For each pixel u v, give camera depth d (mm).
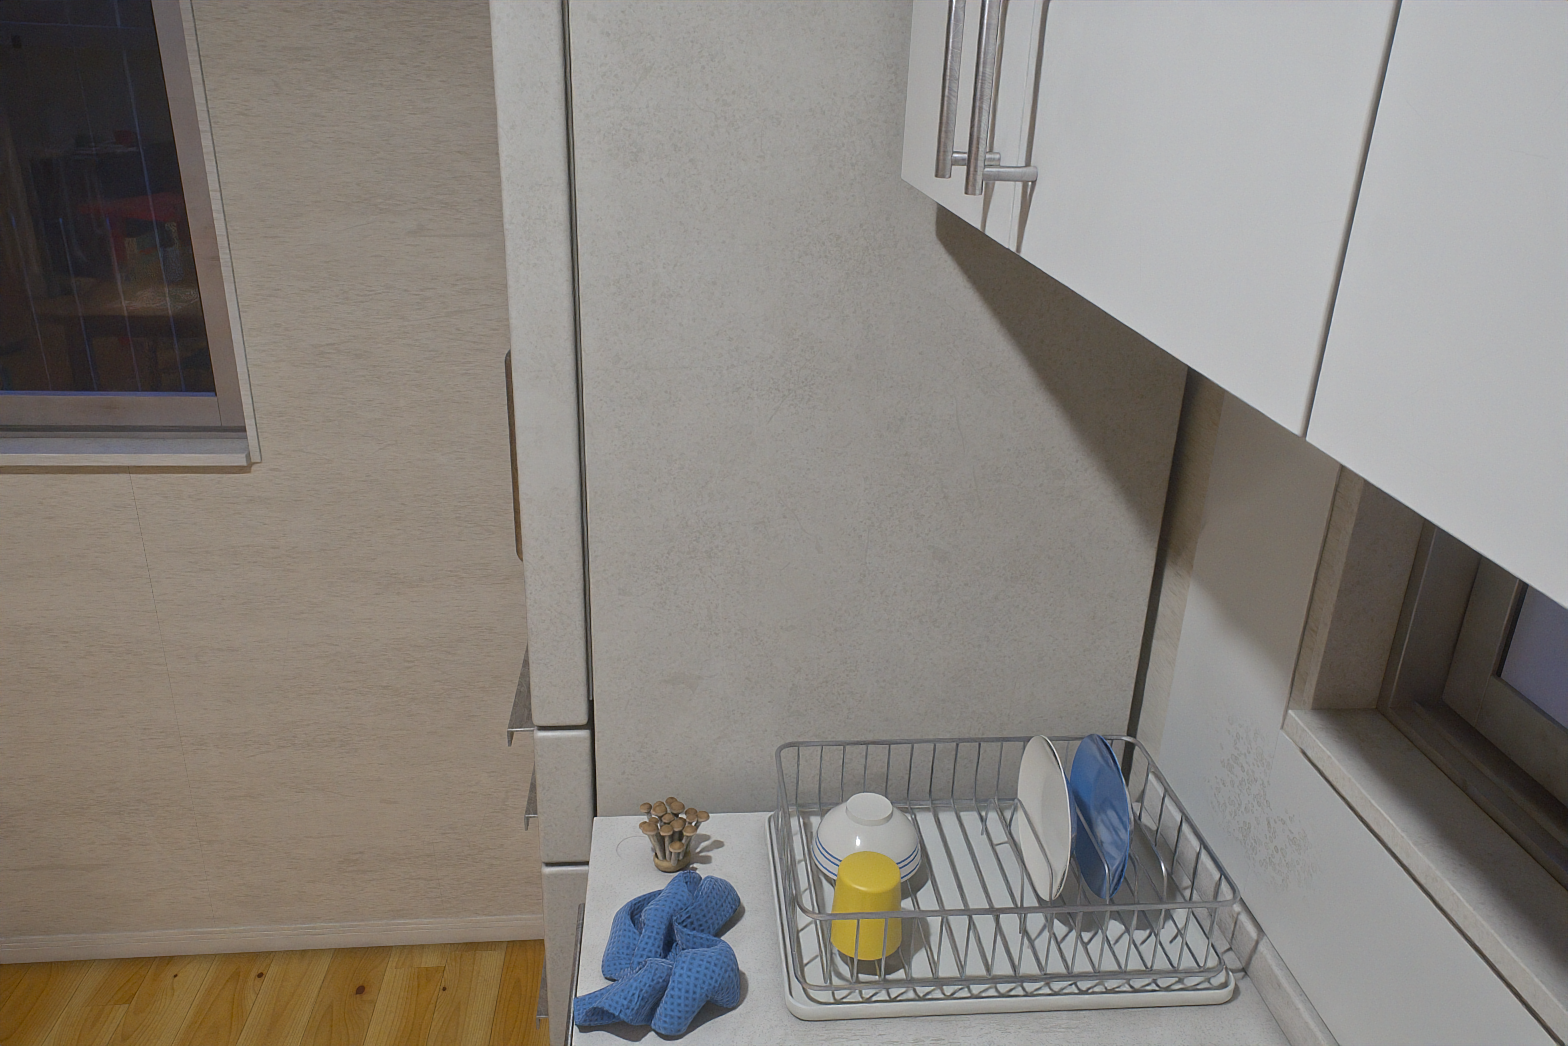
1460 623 998
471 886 2289
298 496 1958
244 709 2100
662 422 1216
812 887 1229
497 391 1919
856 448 1245
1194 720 1274
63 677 2046
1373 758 968
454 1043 2104
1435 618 994
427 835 2235
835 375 1213
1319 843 1033
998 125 767
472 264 1838
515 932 2333
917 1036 1057
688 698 1344
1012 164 736
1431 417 334
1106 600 1343
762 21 1078
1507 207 304
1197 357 480
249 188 1768
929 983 1073
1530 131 296
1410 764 962
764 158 1124
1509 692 942
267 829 2199
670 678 1332
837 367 1209
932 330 1203
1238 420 1172
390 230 1808
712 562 1282
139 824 2171
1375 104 363
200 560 1986
